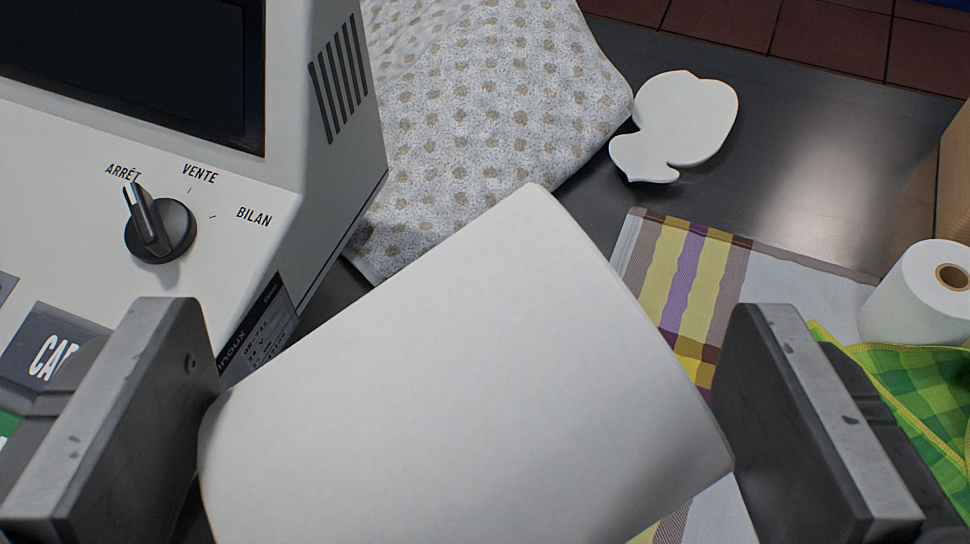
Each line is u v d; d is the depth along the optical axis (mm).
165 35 306
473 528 81
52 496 68
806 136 504
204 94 313
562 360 81
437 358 84
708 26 1990
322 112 313
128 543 78
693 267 438
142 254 308
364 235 443
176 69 312
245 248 312
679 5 2047
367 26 548
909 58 1904
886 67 1884
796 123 512
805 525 79
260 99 304
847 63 1894
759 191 475
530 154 457
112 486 74
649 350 80
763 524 90
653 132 497
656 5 2047
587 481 82
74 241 322
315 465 83
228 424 92
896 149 496
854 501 70
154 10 303
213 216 320
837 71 1876
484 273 88
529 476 81
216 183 327
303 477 83
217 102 312
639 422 81
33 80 344
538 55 475
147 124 333
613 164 490
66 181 335
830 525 73
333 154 335
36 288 314
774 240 451
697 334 411
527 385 81
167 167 333
